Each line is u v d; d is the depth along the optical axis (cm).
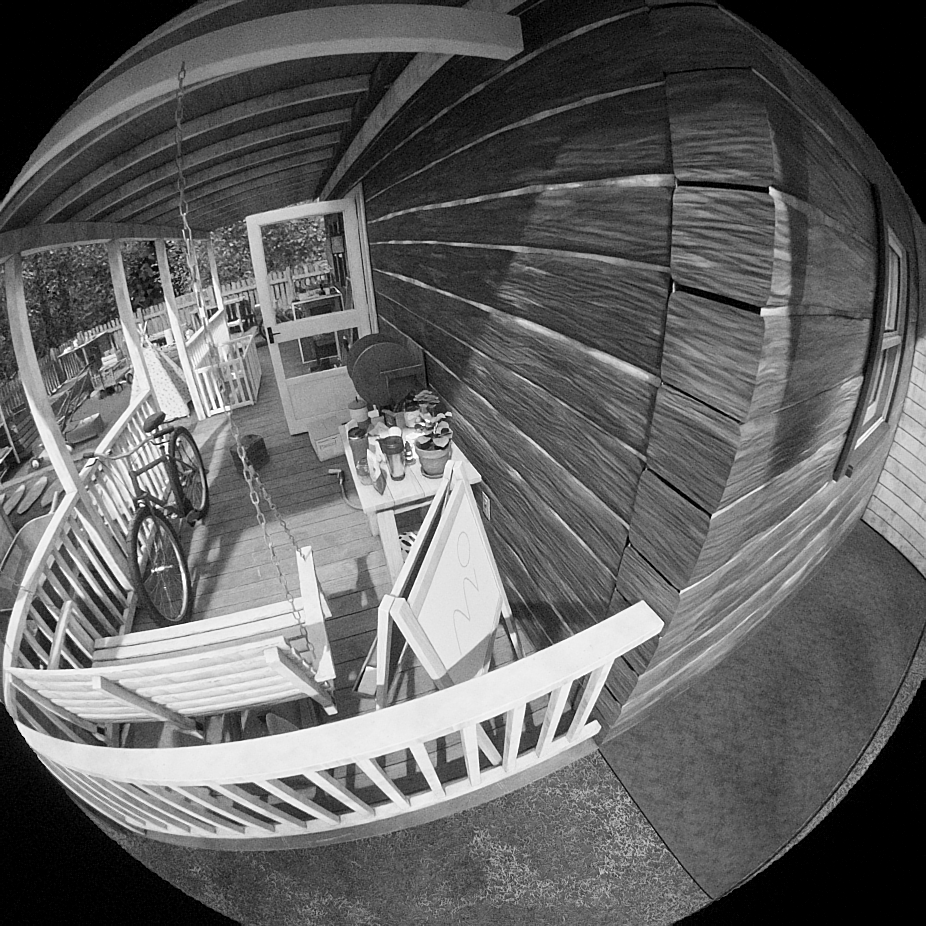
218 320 589.1
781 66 26.2
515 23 60.2
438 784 96.8
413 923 68.9
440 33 58.2
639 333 76.8
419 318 223.5
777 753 102.7
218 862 78.4
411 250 205.5
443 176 141.6
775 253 43.0
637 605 91.0
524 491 149.5
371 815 98.0
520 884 84.5
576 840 98.2
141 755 54.5
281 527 259.7
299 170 340.9
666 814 97.9
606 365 90.0
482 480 192.4
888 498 179.9
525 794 118.5
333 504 279.5
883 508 185.0
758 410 57.9
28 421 407.4
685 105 44.0
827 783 71.1
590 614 122.8
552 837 101.0
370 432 206.8
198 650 126.9
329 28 50.1
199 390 414.1
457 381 189.4
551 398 117.1
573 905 71.6
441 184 145.3
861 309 64.9
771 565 106.1
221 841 87.7
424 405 167.9
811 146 36.4
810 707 114.5
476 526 129.6
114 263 218.3
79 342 610.4
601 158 68.1
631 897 68.1
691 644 106.4
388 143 195.5
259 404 450.6
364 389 226.6
